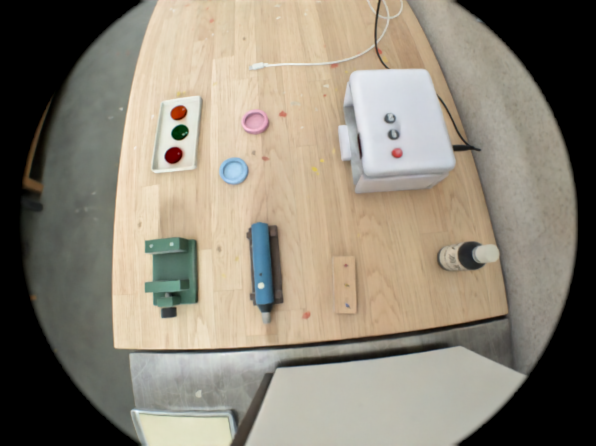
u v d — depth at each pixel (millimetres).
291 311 342
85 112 1439
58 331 1137
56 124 1449
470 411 154
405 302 335
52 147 1404
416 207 362
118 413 1030
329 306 340
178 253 357
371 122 303
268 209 375
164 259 356
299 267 354
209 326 344
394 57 424
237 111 417
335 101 409
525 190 281
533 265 277
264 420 187
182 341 341
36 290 1196
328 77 421
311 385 249
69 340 1124
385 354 322
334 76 421
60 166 1361
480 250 257
